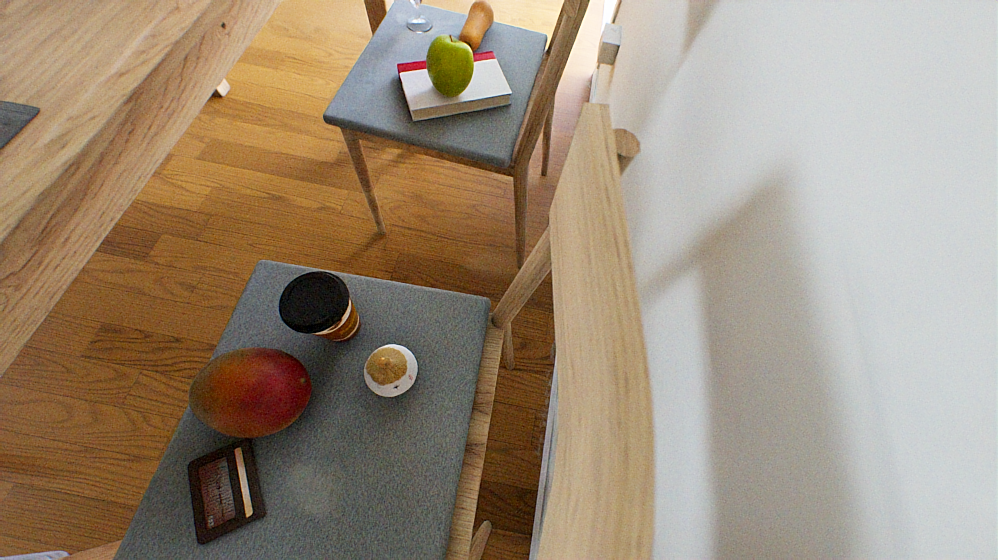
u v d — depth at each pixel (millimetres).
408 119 723
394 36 817
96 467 834
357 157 820
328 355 530
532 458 917
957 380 148
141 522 435
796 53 286
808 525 198
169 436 870
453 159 759
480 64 763
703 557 275
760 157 305
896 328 174
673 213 456
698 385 327
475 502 494
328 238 1113
